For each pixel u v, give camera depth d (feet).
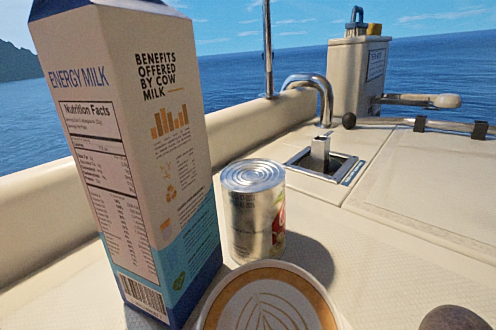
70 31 0.435
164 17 0.518
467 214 1.019
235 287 0.562
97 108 0.477
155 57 0.504
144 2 0.526
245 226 0.789
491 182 1.225
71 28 0.431
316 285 0.537
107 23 0.403
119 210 0.576
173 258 0.613
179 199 0.616
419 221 1.012
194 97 0.638
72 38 0.439
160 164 0.543
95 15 0.392
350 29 2.566
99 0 0.403
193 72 0.625
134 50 0.456
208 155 0.725
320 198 1.244
